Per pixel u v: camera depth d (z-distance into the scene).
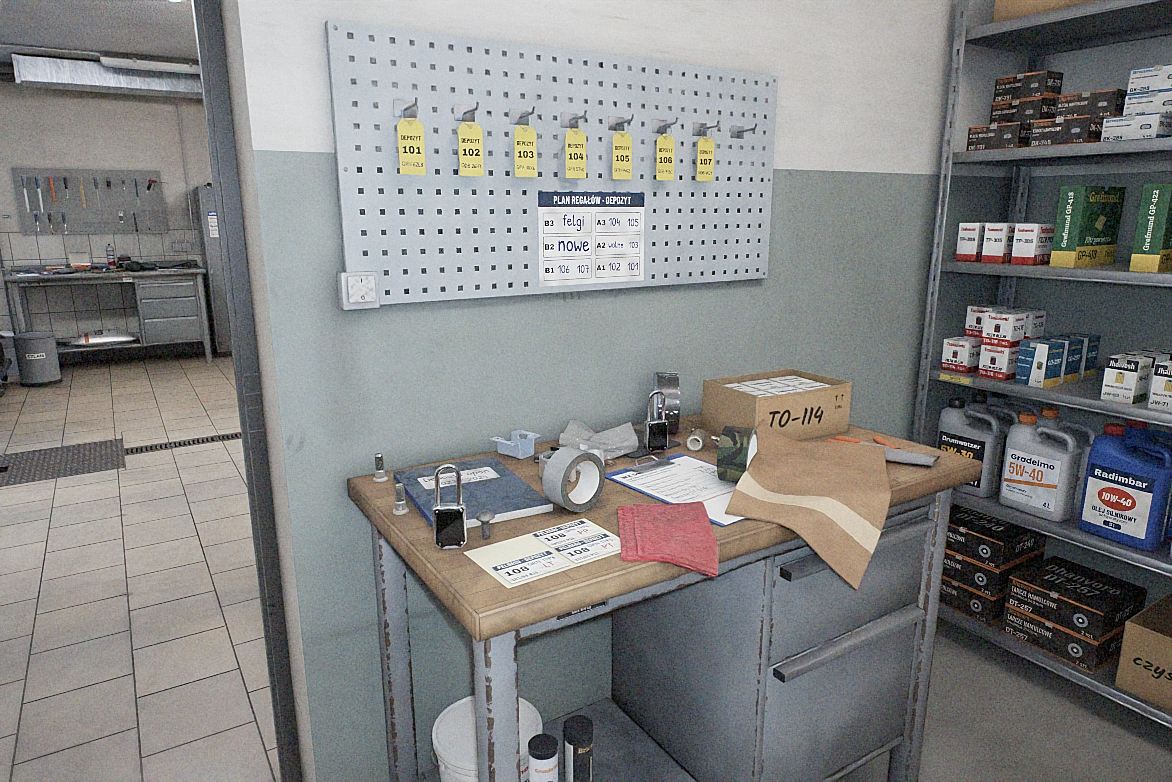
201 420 5.173
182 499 3.753
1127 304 2.297
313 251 1.391
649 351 1.856
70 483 3.979
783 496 1.371
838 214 2.120
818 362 2.198
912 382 2.463
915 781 1.778
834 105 2.027
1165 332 2.223
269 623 1.667
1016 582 2.271
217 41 1.398
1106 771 1.917
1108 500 2.027
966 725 2.090
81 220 6.948
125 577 2.953
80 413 5.364
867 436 1.755
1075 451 2.132
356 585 1.566
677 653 1.608
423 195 1.458
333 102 1.343
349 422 1.490
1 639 2.527
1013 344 2.213
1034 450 2.175
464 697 1.766
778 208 1.992
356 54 1.343
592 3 1.591
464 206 1.506
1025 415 2.212
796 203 2.024
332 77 1.330
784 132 1.951
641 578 1.125
